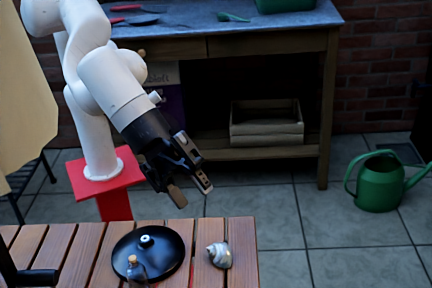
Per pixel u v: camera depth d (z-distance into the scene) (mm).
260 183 2354
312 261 1896
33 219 2250
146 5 2094
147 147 729
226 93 2556
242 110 2438
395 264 1850
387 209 2092
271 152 2195
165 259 954
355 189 2260
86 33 875
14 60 448
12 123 443
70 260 1004
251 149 2230
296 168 2437
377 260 1874
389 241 1956
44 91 518
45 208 2315
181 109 2237
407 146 2526
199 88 2540
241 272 940
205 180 720
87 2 899
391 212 2104
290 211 2161
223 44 1865
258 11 1939
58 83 2542
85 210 2278
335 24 1783
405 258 1872
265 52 1880
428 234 1973
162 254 961
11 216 2282
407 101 2557
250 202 2236
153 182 794
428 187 2231
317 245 1969
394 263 1855
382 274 1813
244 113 2446
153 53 1890
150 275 931
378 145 2554
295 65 2454
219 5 2074
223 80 2509
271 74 2484
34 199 2386
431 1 2251
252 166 2482
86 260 1000
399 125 2642
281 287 1797
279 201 2227
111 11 2122
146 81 2159
